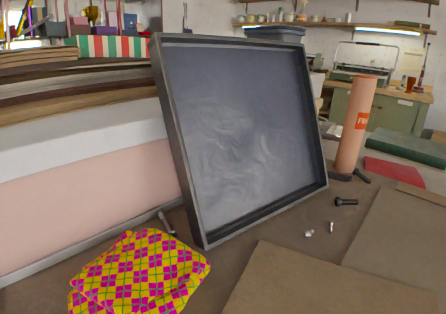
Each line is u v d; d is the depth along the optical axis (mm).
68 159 241
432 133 2308
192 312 226
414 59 2259
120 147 280
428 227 341
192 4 2831
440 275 257
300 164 422
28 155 212
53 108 303
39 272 252
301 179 423
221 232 316
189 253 253
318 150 426
